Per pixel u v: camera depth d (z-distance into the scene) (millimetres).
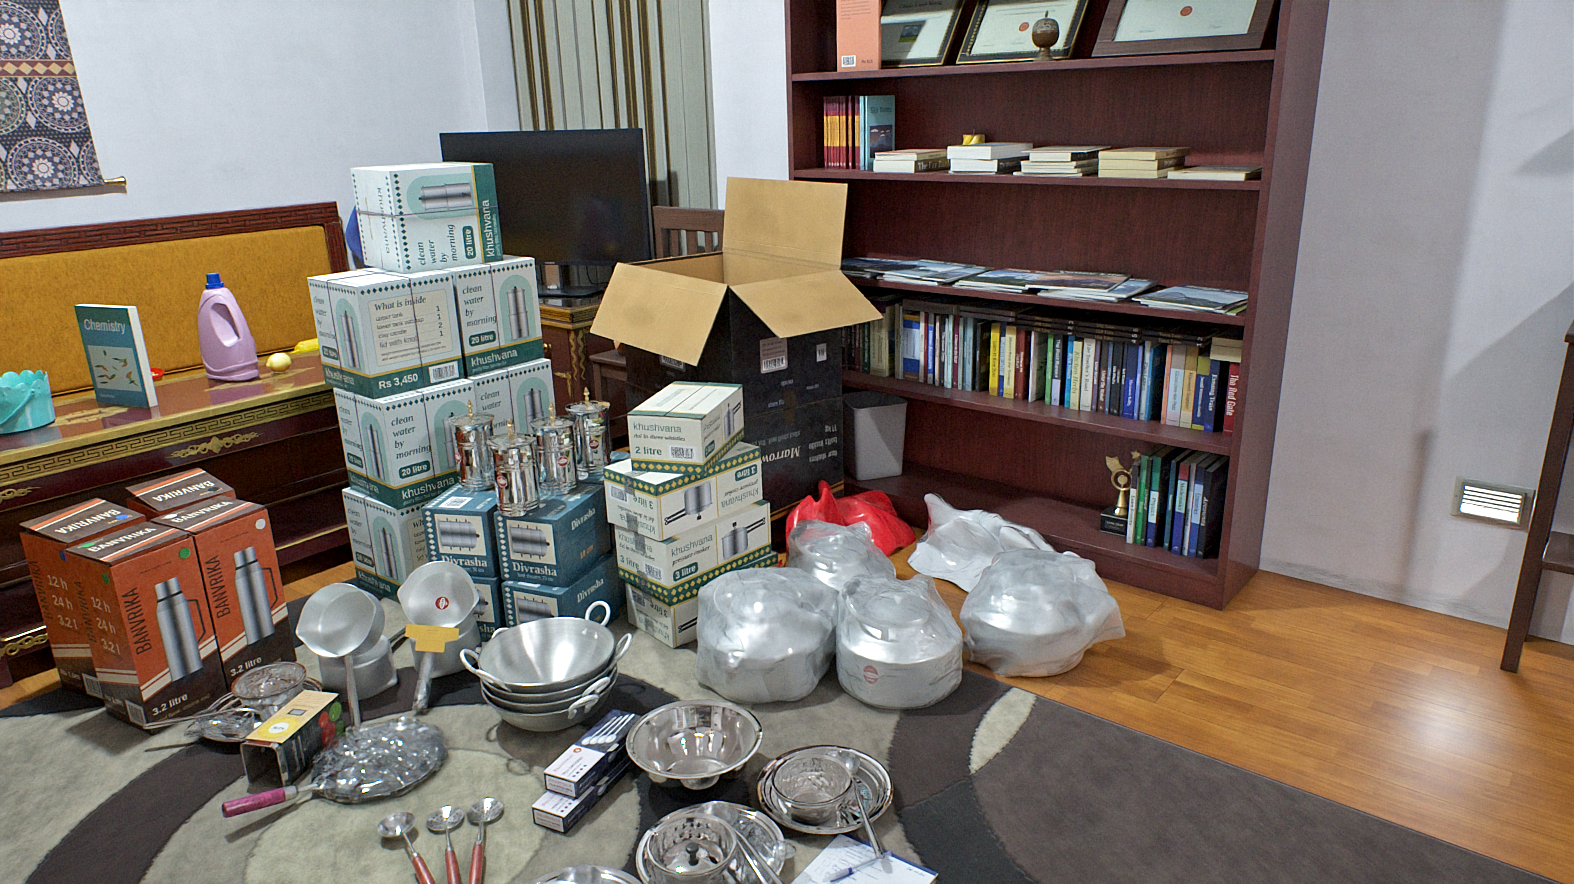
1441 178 2573
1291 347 2899
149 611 2380
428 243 2956
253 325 4161
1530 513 2633
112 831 2103
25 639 2680
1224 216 2904
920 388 3390
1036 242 3287
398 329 2853
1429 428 2731
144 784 2249
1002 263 3383
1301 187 2723
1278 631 2756
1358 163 2680
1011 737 2323
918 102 3430
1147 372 2954
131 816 2147
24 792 2234
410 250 2926
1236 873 1901
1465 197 2551
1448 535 2766
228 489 2733
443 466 2981
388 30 4482
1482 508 2688
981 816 2071
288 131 4238
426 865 1942
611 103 4449
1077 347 3061
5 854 2046
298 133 4270
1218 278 2958
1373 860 1923
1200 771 2188
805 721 2405
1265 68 2743
